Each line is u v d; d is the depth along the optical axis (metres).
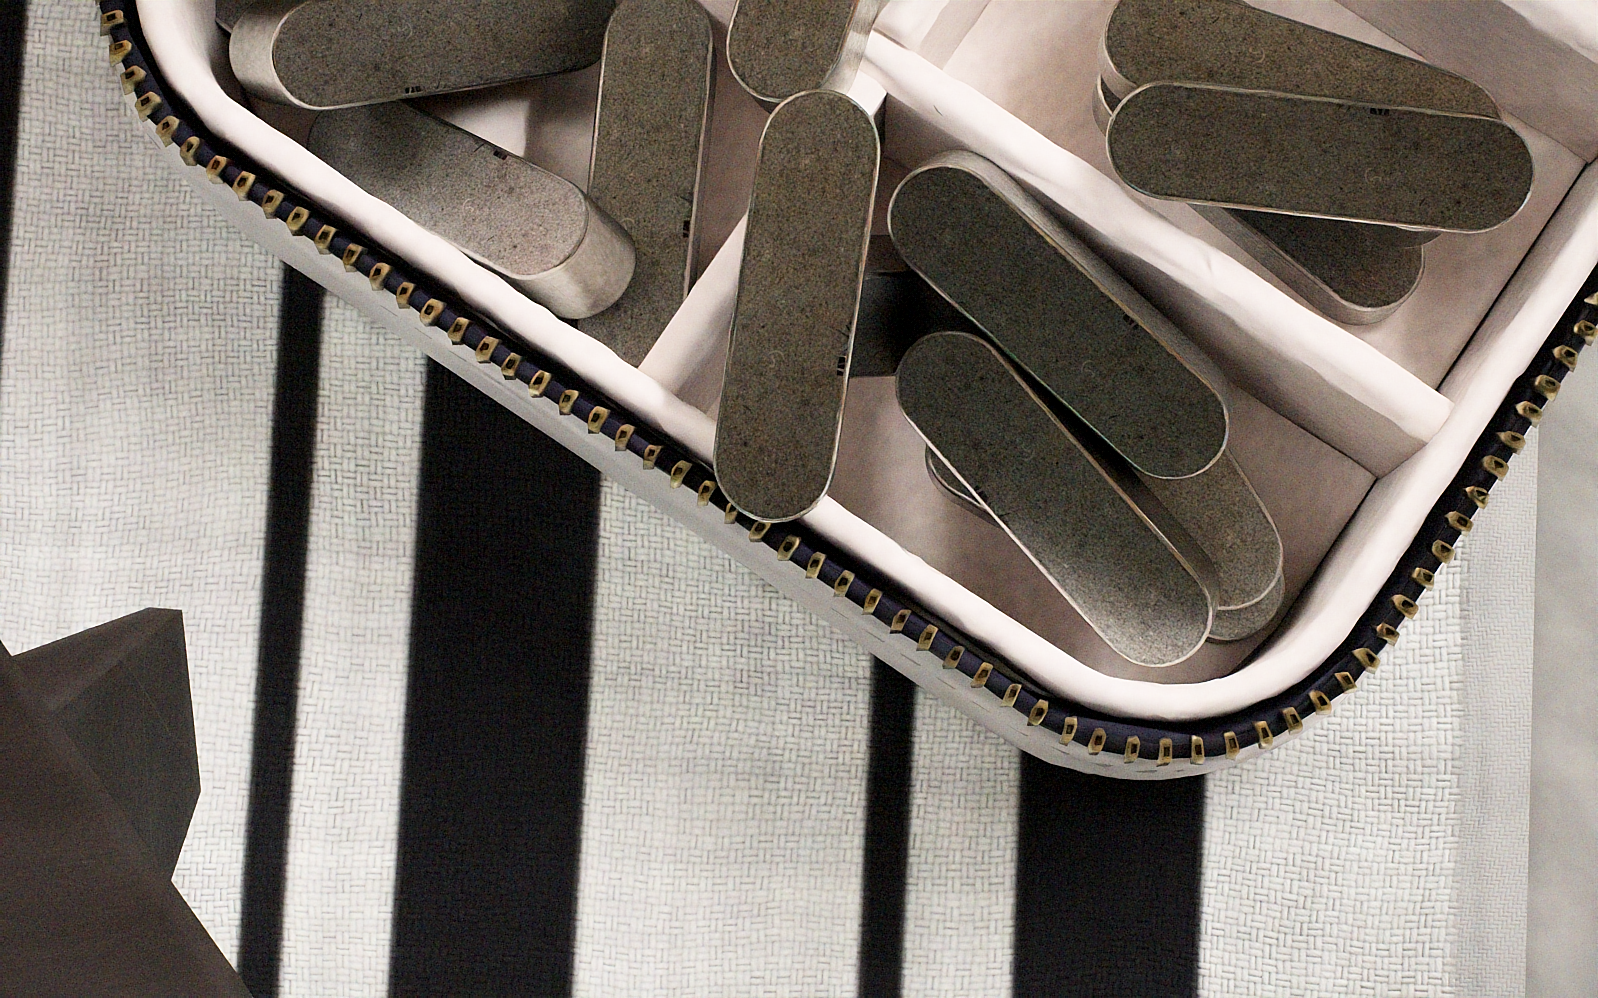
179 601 0.246
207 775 0.245
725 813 0.244
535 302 0.228
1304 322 0.218
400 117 0.233
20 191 0.250
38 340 0.249
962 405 0.218
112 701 0.134
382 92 0.228
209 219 0.250
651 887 0.243
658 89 0.232
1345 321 0.239
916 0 0.220
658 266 0.230
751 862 0.243
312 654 0.246
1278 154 0.214
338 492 0.247
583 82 0.243
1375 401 0.218
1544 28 0.221
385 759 0.245
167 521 0.247
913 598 0.217
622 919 0.243
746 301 0.208
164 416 0.248
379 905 0.244
